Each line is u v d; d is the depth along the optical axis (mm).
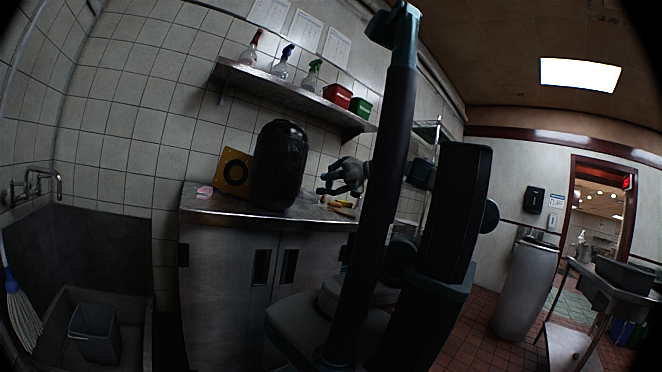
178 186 860
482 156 245
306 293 564
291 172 630
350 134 1349
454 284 256
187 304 480
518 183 2192
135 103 655
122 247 700
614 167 810
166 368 603
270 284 643
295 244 677
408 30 261
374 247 278
